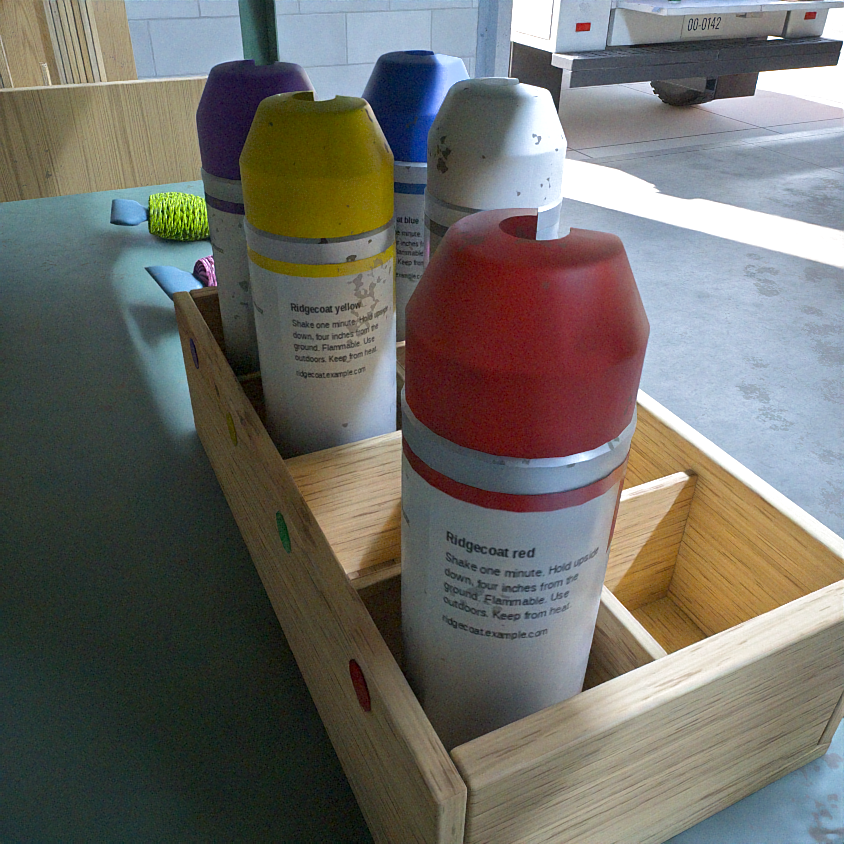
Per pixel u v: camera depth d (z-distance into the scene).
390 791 0.258
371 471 0.378
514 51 4.434
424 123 0.404
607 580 0.366
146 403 0.558
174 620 0.392
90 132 1.105
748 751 0.294
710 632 0.374
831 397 2.357
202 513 0.460
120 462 0.500
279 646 0.380
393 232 0.344
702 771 0.284
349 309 0.340
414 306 0.203
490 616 0.228
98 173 1.136
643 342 0.197
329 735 0.337
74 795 0.316
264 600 0.405
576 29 4.067
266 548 0.375
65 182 1.123
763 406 2.307
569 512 0.208
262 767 0.327
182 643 0.380
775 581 0.328
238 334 0.433
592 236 0.195
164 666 0.369
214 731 0.341
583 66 4.019
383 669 0.247
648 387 2.385
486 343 0.185
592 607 0.244
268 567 0.382
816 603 0.274
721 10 3.947
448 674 0.249
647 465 0.388
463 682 0.247
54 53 1.133
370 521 0.395
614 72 4.118
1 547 0.433
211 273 0.651
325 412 0.366
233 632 0.387
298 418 0.370
